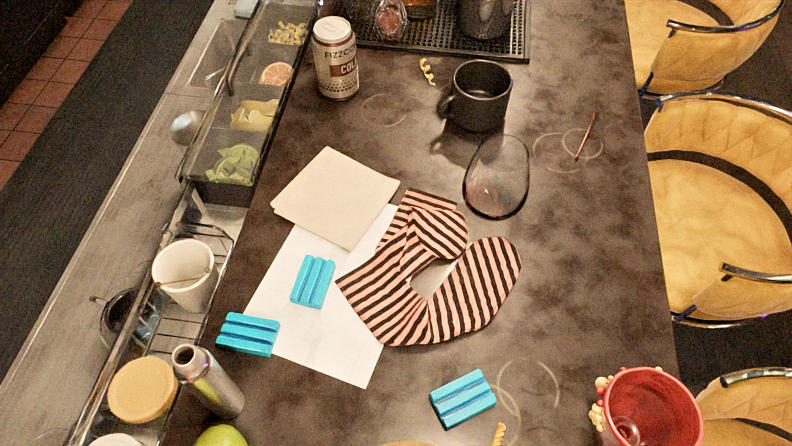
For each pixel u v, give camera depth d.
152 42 2.612
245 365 0.640
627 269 0.713
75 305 1.003
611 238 0.740
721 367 1.733
